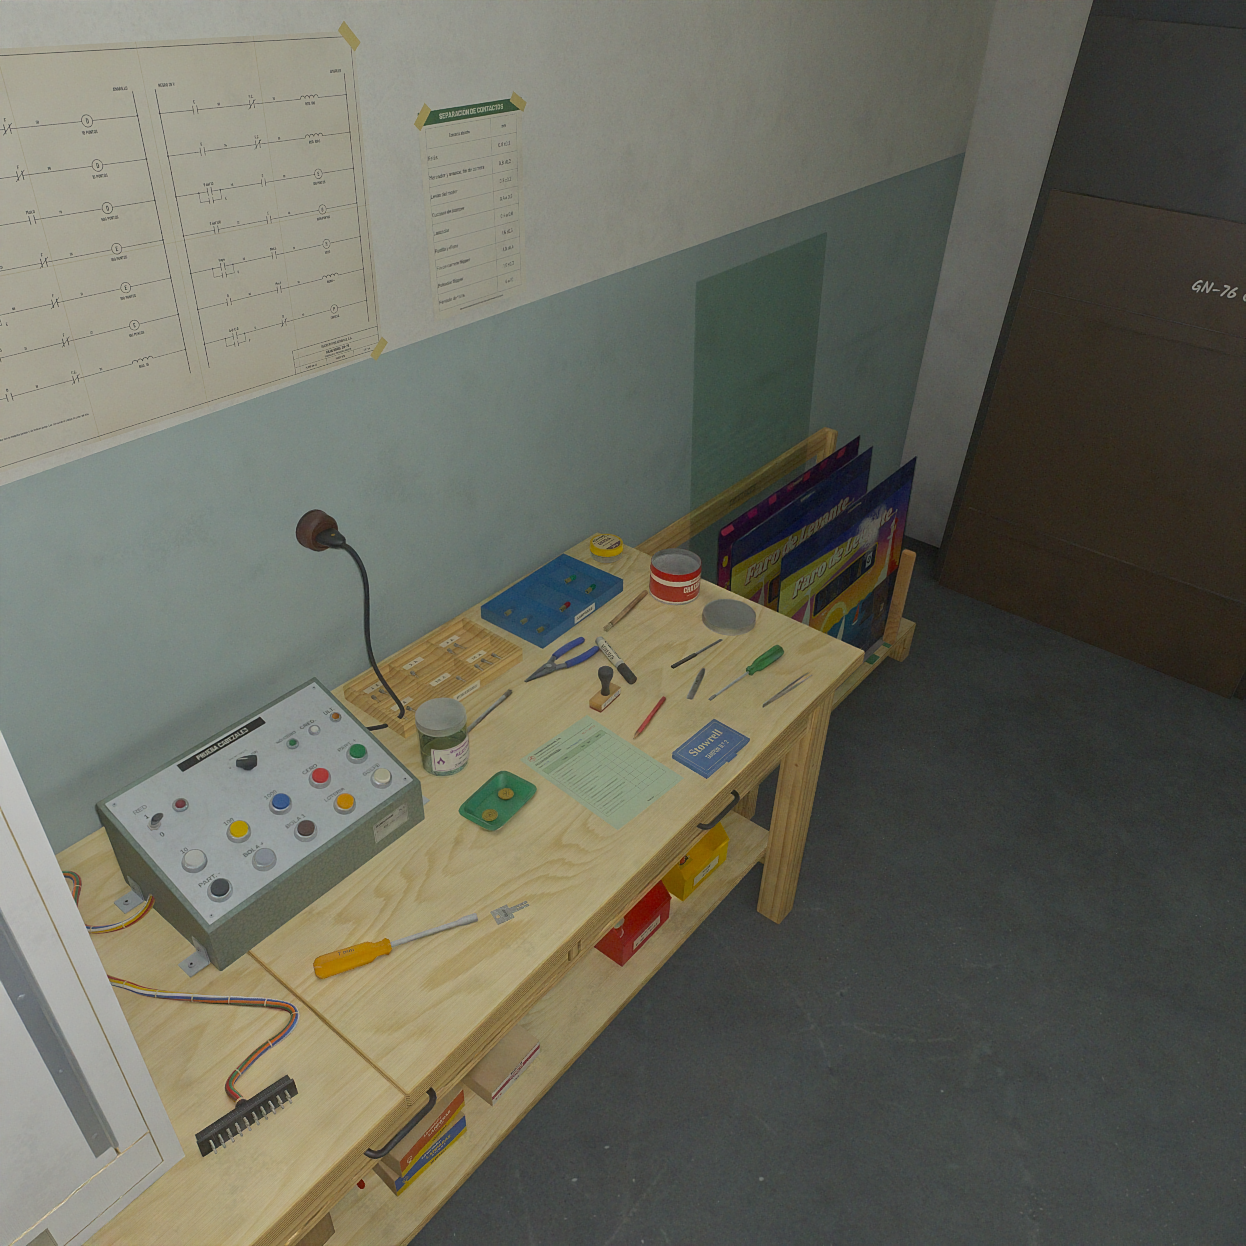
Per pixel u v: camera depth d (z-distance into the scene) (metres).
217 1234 1.027
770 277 2.348
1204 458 2.738
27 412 1.167
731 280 2.223
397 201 1.456
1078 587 3.079
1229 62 2.413
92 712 1.386
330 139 1.334
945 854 2.418
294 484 1.506
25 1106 0.861
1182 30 2.446
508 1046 1.722
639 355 2.062
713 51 1.877
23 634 1.266
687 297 2.116
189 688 1.499
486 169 1.560
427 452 1.696
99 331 1.195
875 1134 1.865
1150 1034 2.049
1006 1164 1.828
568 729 1.658
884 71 2.394
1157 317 2.681
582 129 1.690
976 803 2.558
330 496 1.569
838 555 2.438
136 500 1.316
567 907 1.370
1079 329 2.813
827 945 2.197
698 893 2.049
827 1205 1.761
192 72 1.165
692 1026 2.030
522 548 2.004
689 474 2.405
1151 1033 2.051
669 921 1.991
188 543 1.402
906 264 2.912
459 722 1.515
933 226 2.957
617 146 1.773
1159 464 2.813
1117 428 2.846
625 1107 1.891
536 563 2.060
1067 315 2.819
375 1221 1.529
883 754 2.693
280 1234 1.053
